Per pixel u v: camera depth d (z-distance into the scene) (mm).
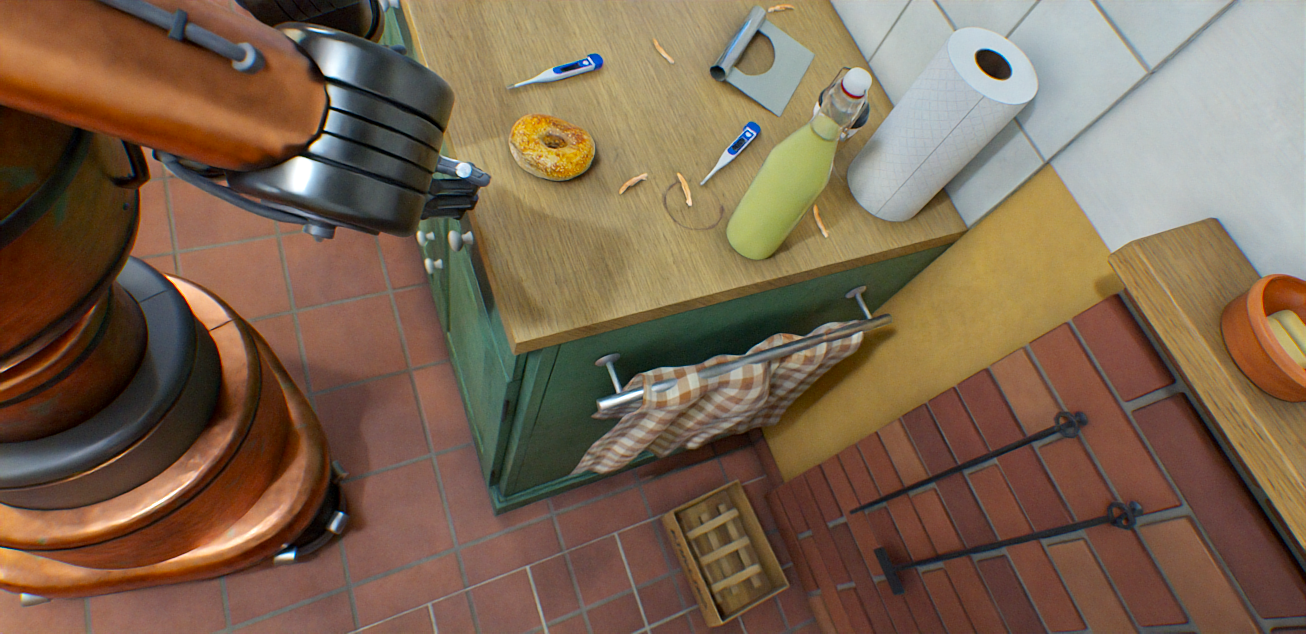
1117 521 764
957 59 757
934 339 1086
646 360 946
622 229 819
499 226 778
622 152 871
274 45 325
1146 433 777
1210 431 724
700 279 817
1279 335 595
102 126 299
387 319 1617
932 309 1076
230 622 1284
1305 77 612
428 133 376
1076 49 779
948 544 1110
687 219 851
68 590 1050
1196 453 733
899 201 901
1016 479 957
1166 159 728
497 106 852
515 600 1420
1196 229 676
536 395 901
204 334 971
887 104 1045
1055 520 914
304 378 1510
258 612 1302
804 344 949
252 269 1586
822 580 1497
